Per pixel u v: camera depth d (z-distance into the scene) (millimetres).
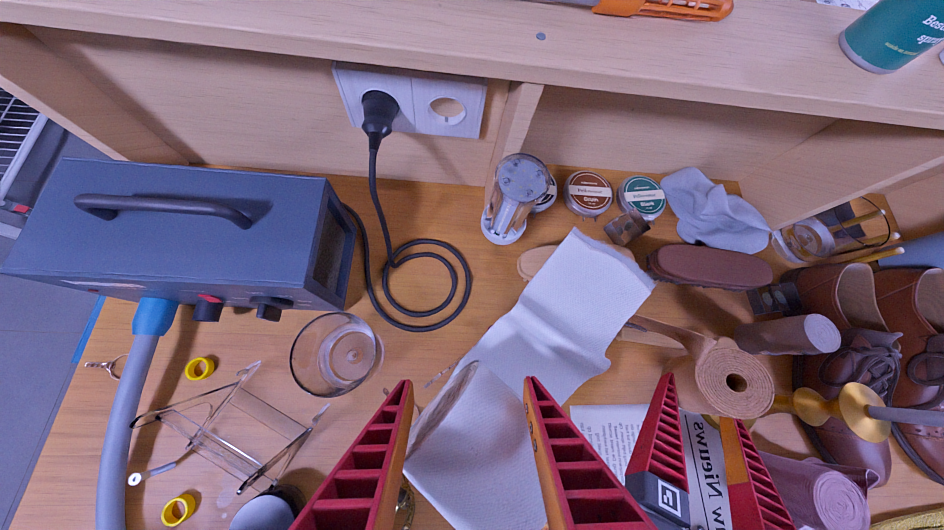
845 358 418
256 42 233
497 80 323
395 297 441
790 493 342
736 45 277
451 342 429
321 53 240
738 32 284
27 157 1358
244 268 295
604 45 259
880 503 421
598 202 503
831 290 440
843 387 302
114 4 219
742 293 502
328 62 309
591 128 460
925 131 350
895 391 458
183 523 338
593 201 503
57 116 317
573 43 256
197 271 290
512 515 130
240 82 334
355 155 445
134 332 349
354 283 441
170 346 391
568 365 196
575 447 118
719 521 393
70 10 215
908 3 249
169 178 316
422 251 467
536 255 439
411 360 416
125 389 337
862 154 403
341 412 388
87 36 291
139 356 347
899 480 433
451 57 240
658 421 299
